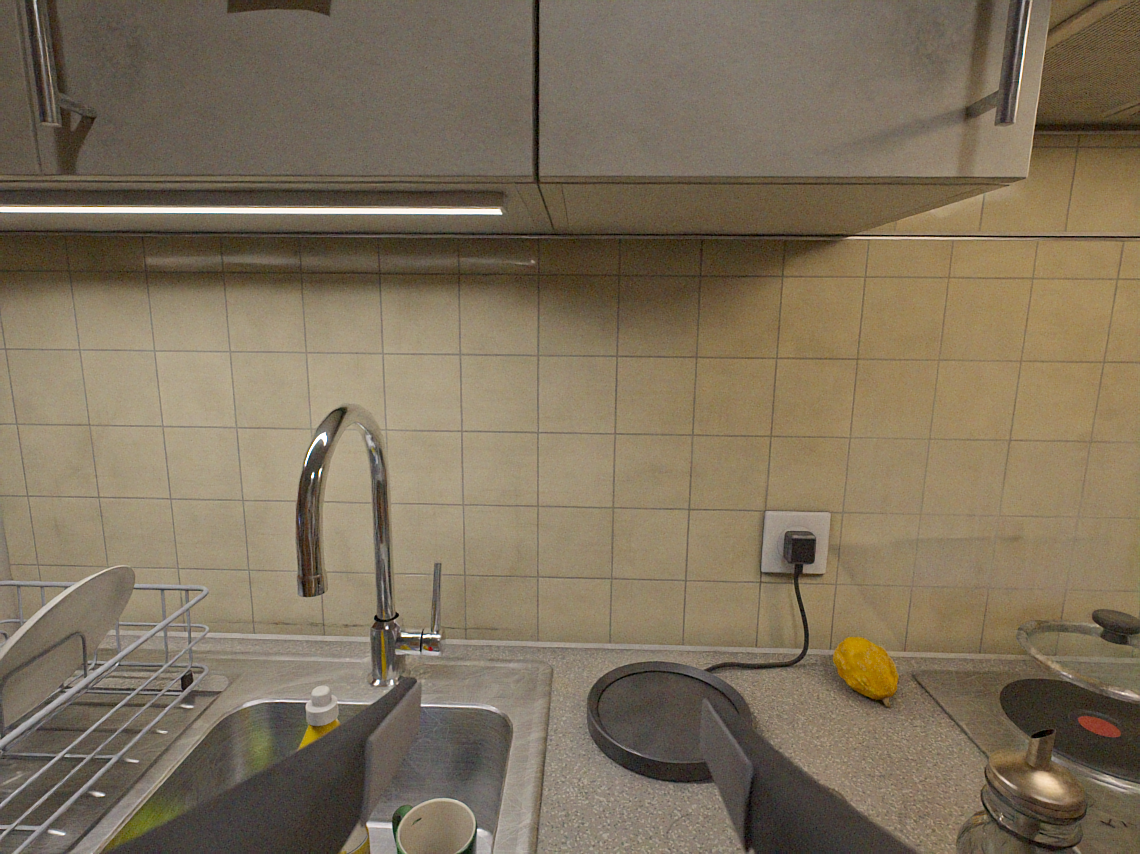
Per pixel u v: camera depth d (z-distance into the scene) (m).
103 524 0.843
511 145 0.453
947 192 0.492
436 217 0.641
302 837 0.078
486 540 0.827
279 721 0.727
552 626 0.846
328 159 0.459
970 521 0.799
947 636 0.828
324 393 0.799
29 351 0.803
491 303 0.771
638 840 0.535
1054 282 0.743
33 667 0.643
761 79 0.439
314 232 0.766
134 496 0.834
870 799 0.583
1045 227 0.732
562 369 0.783
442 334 0.780
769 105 0.442
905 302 0.753
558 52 0.441
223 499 0.830
